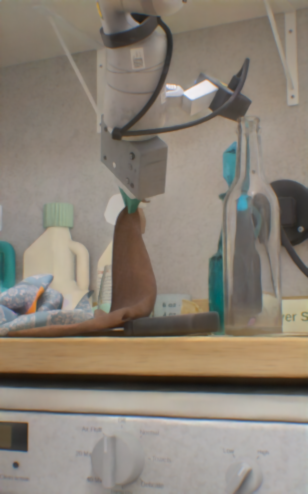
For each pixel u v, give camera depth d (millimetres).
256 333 792
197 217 1456
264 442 652
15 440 762
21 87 1676
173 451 687
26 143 1653
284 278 1369
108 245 1535
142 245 982
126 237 988
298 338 641
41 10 1396
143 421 705
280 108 1407
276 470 645
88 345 728
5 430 768
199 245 1448
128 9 832
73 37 1535
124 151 938
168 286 1467
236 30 1464
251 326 794
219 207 1439
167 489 686
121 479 685
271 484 645
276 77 1417
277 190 1359
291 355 641
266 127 1415
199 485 673
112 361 715
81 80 1504
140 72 862
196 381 866
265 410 657
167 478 687
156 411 702
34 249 1482
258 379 898
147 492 694
